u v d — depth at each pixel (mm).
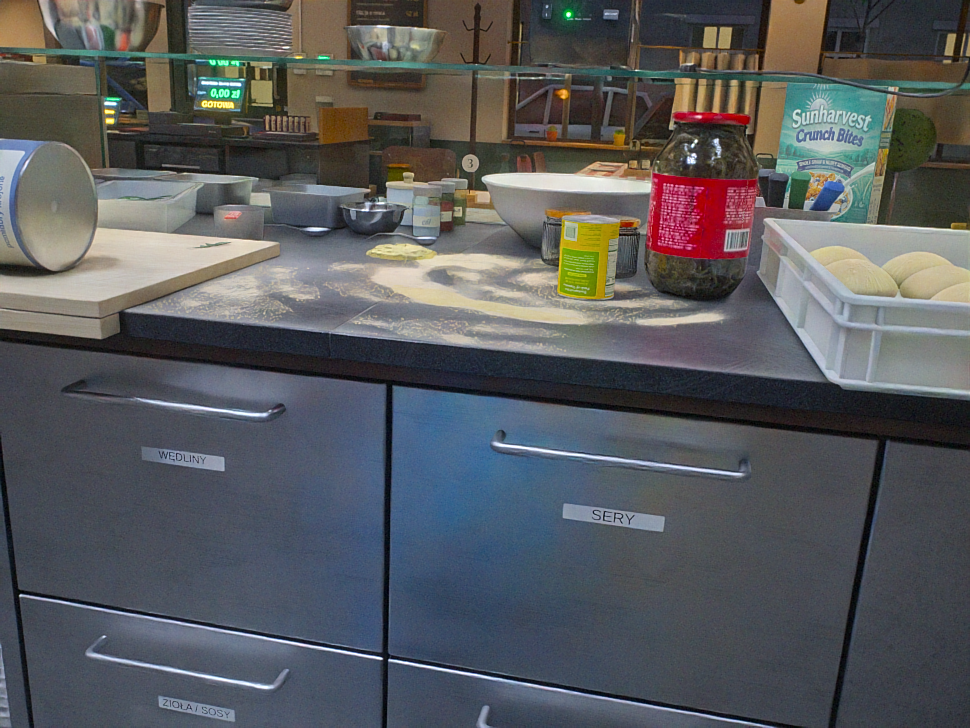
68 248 1139
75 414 1119
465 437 1011
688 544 986
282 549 1105
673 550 992
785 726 1026
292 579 1113
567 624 1046
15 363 1119
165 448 1103
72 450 1135
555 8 1400
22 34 7361
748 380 894
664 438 960
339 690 1143
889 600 953
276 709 1173
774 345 1009
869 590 955
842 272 1193
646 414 958
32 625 1228
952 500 911
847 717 999
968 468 899
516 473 1009
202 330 1014
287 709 1169
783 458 938
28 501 1172
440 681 1105
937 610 944
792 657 995
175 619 1179
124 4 1684
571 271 1187
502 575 1047
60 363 1104
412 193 1774
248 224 1508
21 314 1014
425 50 1649
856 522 939
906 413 869
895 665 971
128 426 1107
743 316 1143
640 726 1060
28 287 1036
